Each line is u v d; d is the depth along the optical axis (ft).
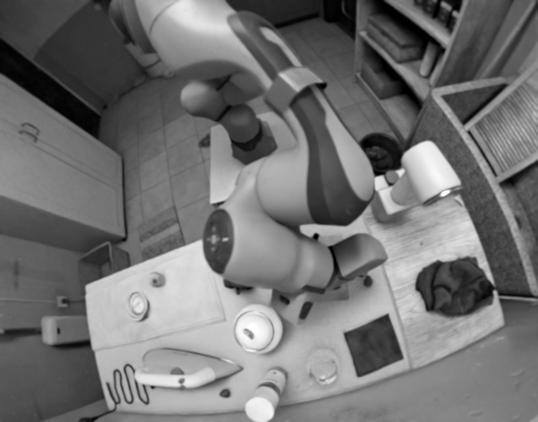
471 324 1.307
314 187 0.667
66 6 4.255
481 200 1.669
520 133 1.509
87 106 7.732
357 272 1.173
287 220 0.872
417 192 0.996
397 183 1.297
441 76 2.270
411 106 4.123
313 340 1.708
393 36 2.778
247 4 5.235
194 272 2.134
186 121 6.523
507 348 0.928
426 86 2.913
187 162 6.128
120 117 7.839
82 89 7.405
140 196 6.435
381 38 3.116
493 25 1.248
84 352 4.999
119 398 2.119
